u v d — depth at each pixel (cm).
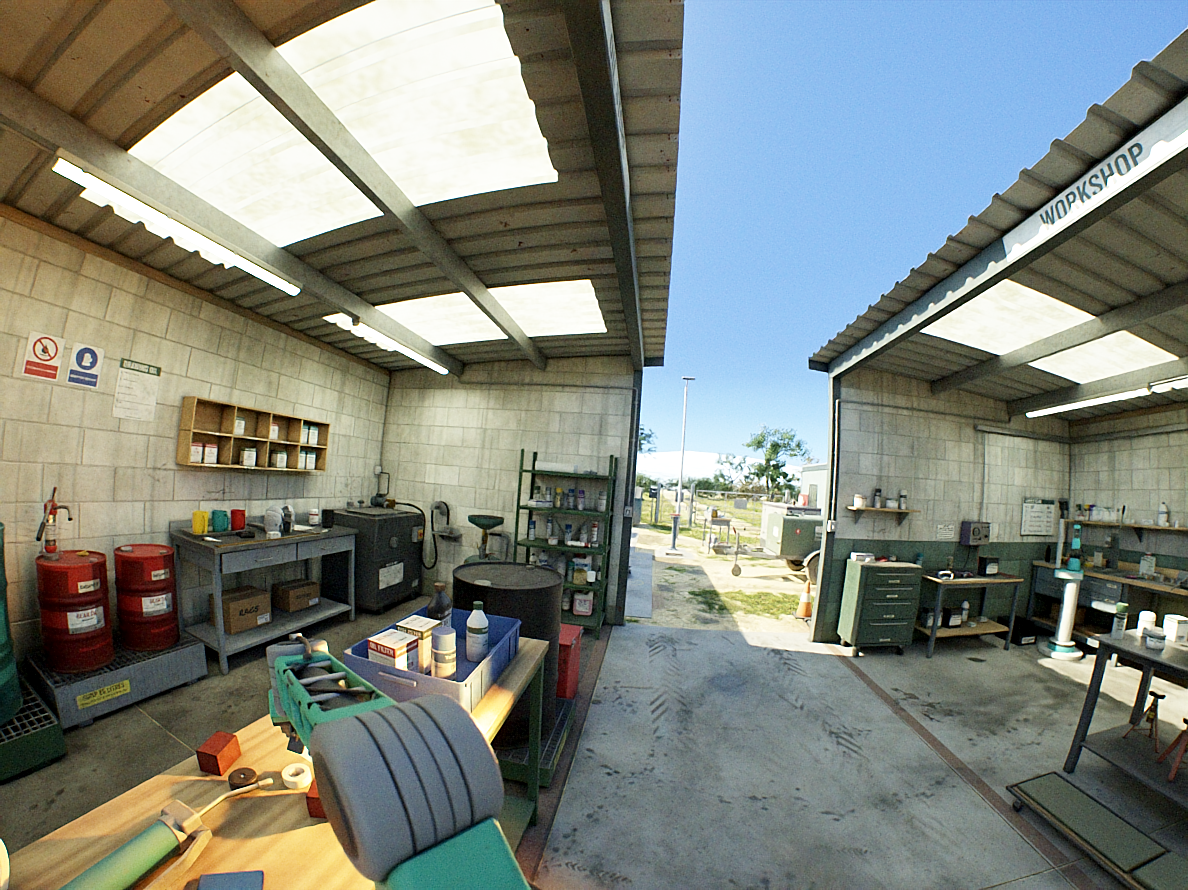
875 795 144.0
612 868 114.9
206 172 111.0
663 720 232.2
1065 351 211.2
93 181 73.7
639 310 293.4
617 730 218.8
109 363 145.6
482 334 360.2
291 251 189.0
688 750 199.3
